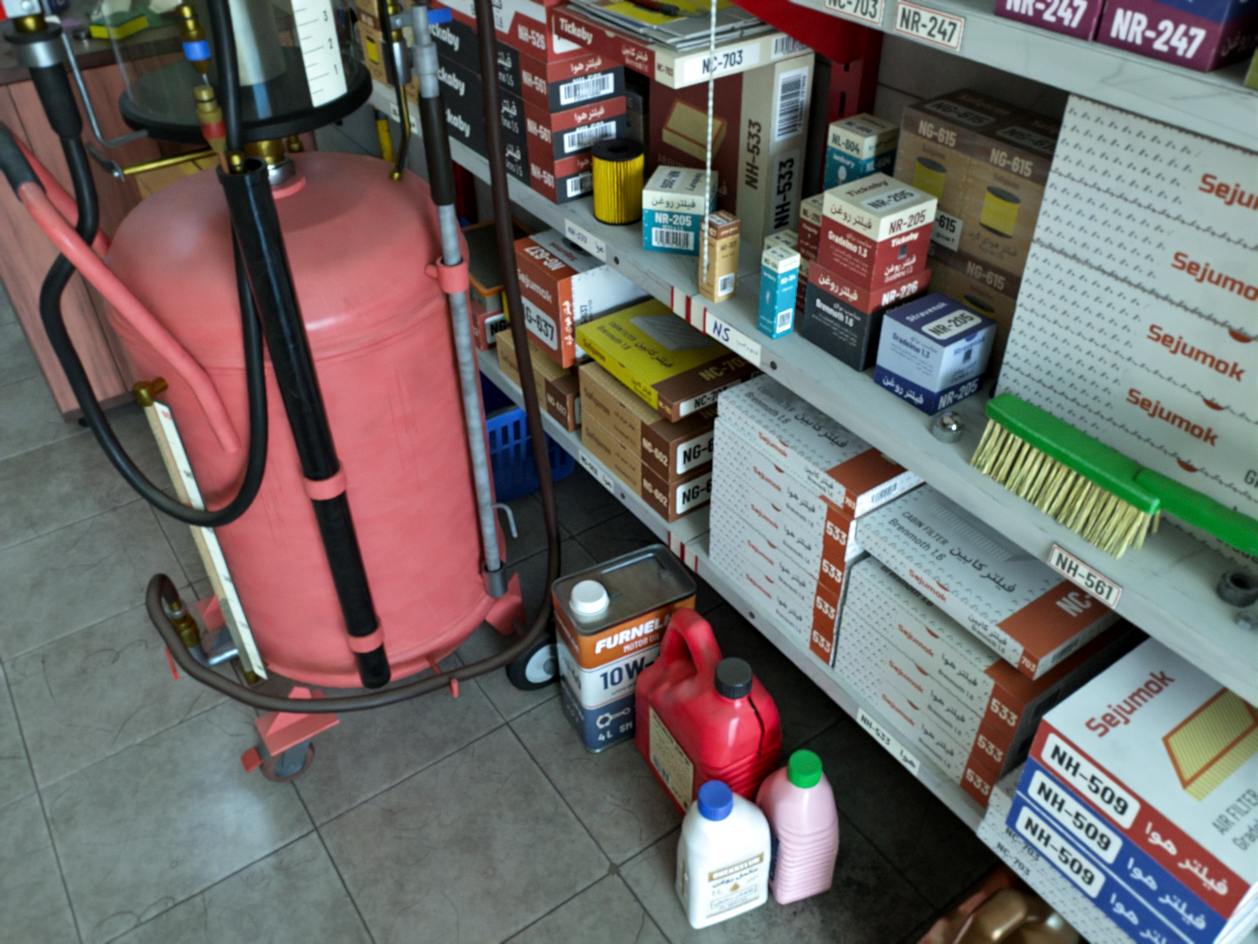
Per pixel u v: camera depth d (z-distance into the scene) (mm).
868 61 1068
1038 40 671
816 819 1203
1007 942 1042
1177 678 870
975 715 1000
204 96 847
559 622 1387
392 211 1127
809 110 1193
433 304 1128
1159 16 609
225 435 1093
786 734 1492
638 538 1821
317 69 998
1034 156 866
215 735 1506
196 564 1787
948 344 904
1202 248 722
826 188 1082
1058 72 668
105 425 1123
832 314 1003
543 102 1239
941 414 915
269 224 925
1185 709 845
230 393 1077
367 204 1121
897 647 1065
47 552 1817
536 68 1223
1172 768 802
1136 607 778
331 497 1117
